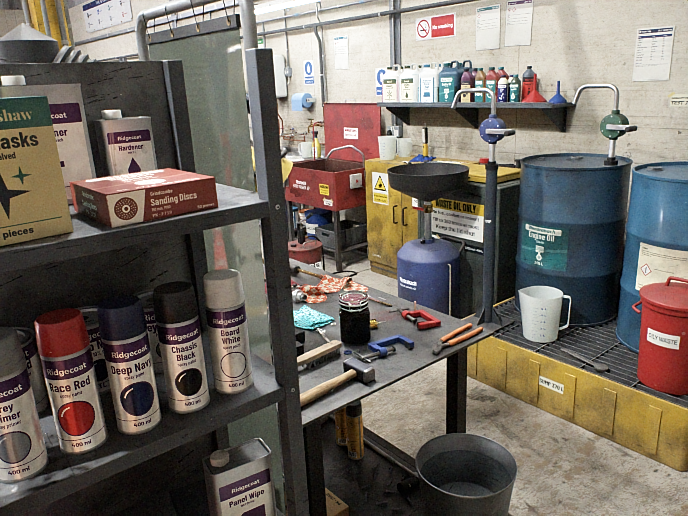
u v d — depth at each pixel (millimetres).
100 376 973
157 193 789
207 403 933
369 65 5226
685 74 3271
